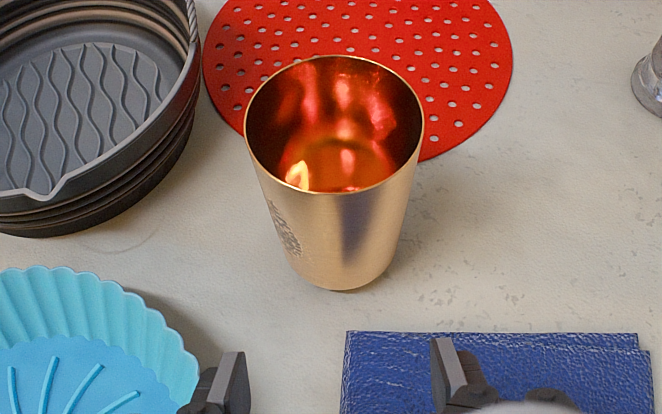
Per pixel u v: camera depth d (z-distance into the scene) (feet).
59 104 1.530
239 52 1.587
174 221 1.357
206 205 1.374
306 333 1.222
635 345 1.160
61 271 1.152
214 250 1.319
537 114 1.464
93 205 1.264
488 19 1.612
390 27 1.608
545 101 1.483
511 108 1.475
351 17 1.630
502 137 1.434
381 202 0.978
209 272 1.294
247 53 1.580
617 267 1.262
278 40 1.599
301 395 1.162
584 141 1.421
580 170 1.383
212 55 1.582
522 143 1.424
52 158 1.452
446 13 1.627
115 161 1.198
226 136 1.464
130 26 1.619
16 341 1.220
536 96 1.491
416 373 1.147
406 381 1.141
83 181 1.183
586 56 1.552
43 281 1.168
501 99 1.479
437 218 1.336
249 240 1.328
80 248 1.333
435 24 1.608
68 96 1.541
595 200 1.343
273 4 1.667
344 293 1.261
